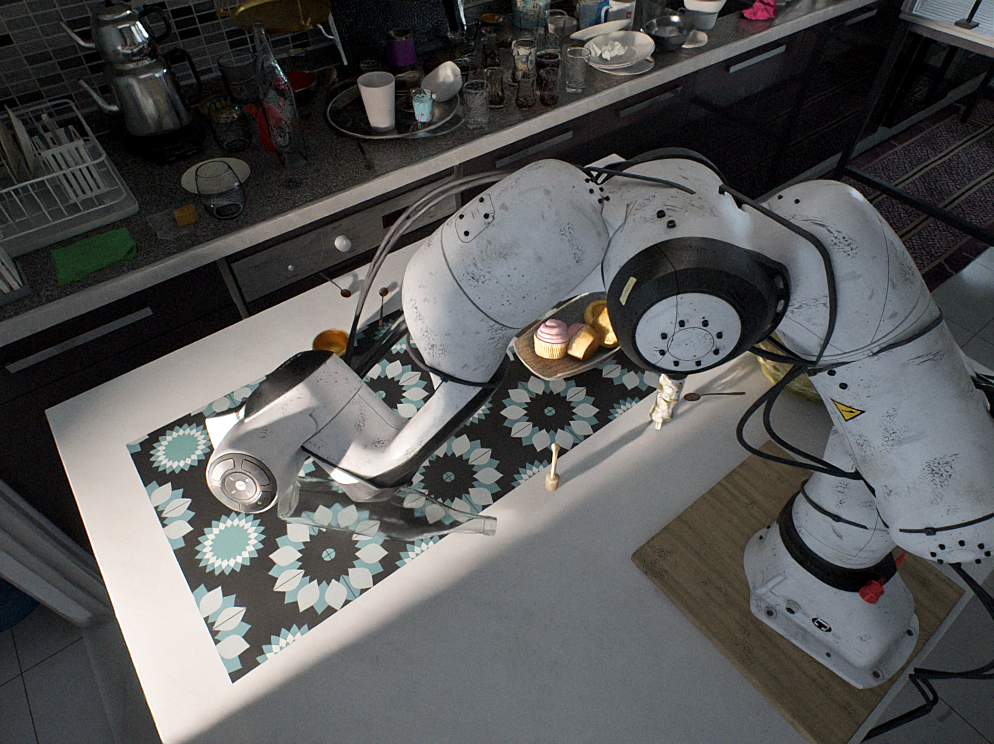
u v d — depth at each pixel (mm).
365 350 1134
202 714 737
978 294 2457
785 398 1056
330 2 1629
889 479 517
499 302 463
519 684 758
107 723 1456
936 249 2642
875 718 730
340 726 728
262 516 911
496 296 460
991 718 1453
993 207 2852
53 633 1595
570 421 1025
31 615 1626
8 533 1273
